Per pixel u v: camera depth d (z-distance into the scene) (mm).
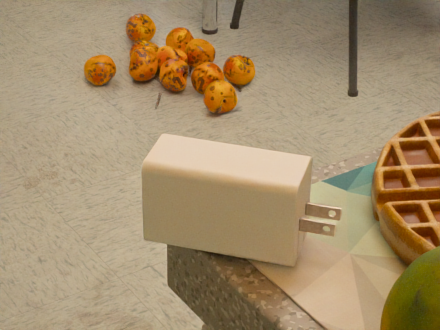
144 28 2758
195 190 464
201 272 489
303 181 462
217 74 2526
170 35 2695
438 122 558
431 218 478
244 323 468
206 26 2847
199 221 472
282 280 466
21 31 2850
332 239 493
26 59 2708
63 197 2175
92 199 2171
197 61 2644
